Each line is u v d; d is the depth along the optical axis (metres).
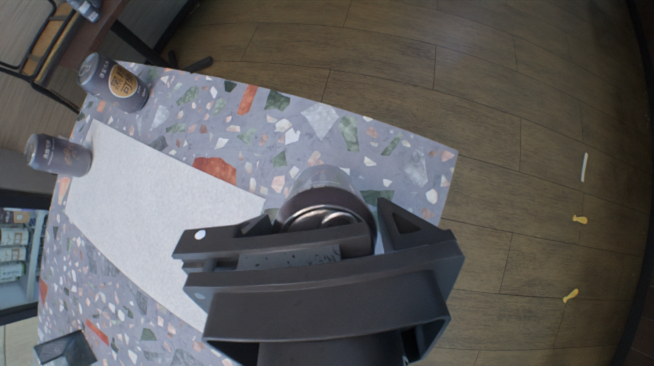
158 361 0.267
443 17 1.201
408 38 1.191
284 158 0.297
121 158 0.322
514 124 1.067
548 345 0.854
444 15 1.203
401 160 0.285
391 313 0.063
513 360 0.871
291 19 1.278
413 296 0.067
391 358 0.061
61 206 0.331
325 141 0.296
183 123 0.321
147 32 1.164
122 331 0.279
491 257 0.983
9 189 0.411
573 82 1.066
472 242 1.005
